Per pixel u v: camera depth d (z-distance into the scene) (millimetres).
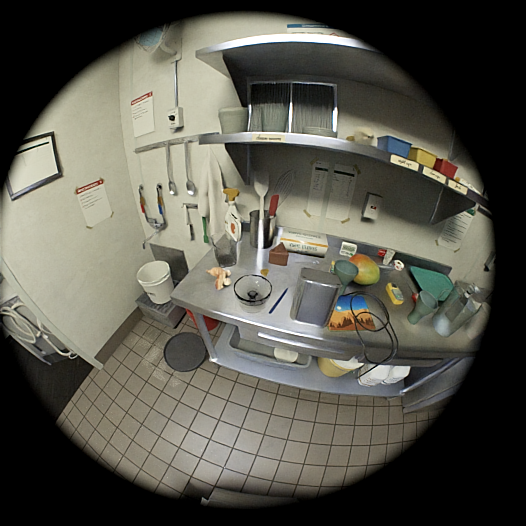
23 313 585
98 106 588
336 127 553
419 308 397
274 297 600
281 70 437
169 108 701
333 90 447
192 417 831
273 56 331
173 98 658
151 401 882
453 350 294
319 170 699
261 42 251
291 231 846
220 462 585
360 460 466
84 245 856
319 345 477
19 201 373
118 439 579
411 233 662
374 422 665
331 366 808
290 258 787
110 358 1097
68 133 505
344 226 807
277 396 965
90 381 878
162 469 486
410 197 575
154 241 1399
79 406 669
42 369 765
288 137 434
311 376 906
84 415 628
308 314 486
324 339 455
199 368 1140
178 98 654
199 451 638
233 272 712
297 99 519
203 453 629
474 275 526
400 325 448
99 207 907
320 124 540
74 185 683
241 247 866
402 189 577
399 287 599
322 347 488
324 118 525
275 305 559
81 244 832
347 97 449
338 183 699
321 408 853
